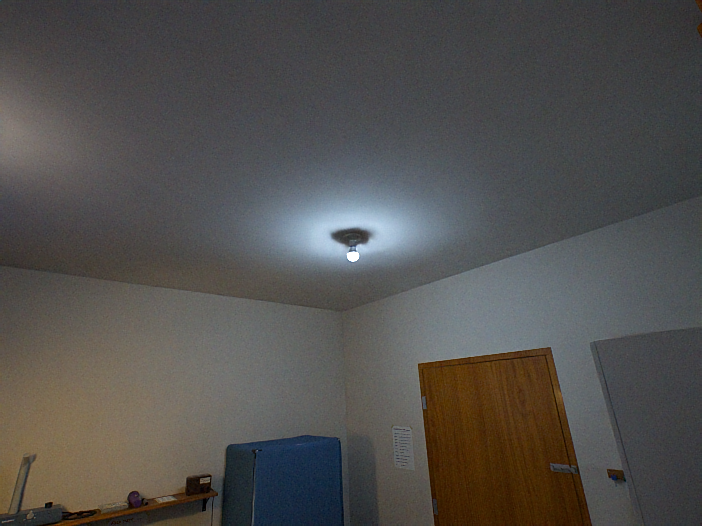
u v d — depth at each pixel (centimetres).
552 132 126.4
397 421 292.2
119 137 119.0
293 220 179.7
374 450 305.4
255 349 303.6
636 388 103.8
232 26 85.6
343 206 168.8
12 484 194.6
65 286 234.5
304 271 252.3
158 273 242.7
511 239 215.2
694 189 168.7
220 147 125.9
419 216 181.8
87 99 103.8
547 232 207.8
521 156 138.7
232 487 248.0
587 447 190.7
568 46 94.7
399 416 291.6
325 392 334.2
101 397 229.5
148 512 227.4
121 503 217.6
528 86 106.6
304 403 317.5
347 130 120.8
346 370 352.7
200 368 271.8
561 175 152.4
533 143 131.6
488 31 89.7
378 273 263.8
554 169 148.0
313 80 101.2
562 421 201.9
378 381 316.8
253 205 164.2
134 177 140.1
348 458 327.8
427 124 119.8
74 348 228.1
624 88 109.0
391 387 303.9
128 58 92.2
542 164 144.3
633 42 94.5
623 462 103.1
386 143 127.9
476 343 251.2
